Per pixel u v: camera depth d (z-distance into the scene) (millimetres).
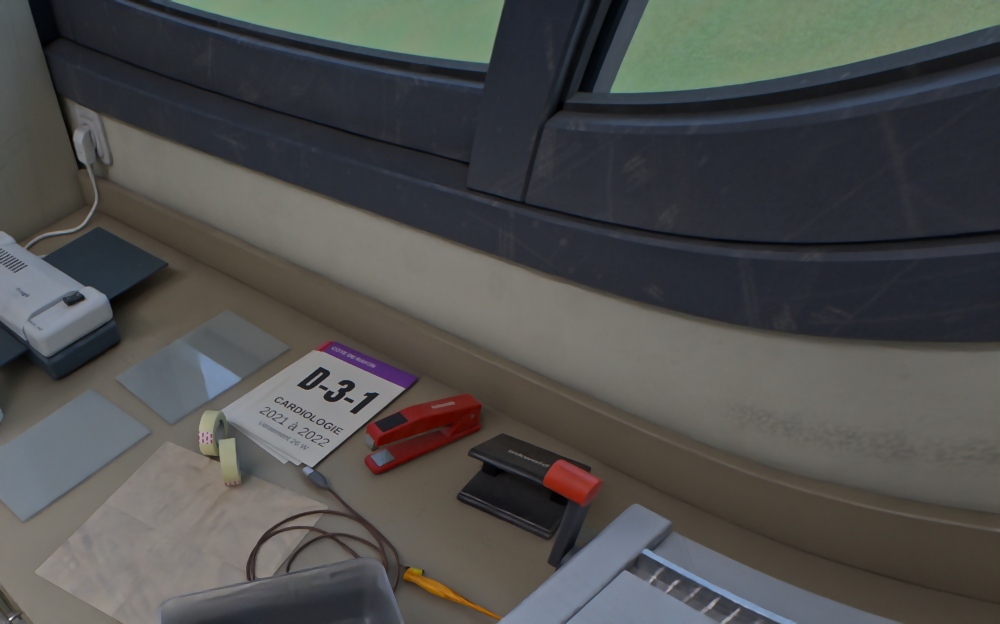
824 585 636
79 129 1215
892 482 615
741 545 672
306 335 991
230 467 804
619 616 524
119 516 850
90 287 1020
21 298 1031
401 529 759
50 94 1222
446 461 804
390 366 912
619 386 720
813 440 626
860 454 614
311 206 914
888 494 621
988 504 598
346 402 888
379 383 897
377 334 922
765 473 643
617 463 745
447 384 875
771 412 633
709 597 522
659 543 568
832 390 599
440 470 798
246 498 829
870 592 627
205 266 1150
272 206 975
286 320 1021
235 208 1043
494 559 715
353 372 919
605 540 564
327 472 830
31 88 1201
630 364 696
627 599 531
